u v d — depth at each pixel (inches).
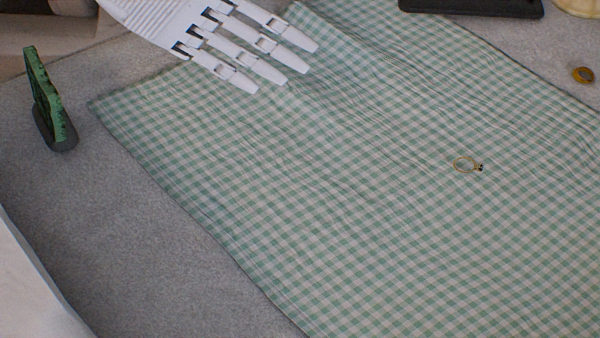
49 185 33.22
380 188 33.03
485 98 35.74
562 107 35.43
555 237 31.66
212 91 35.99
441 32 38.05
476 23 38.54
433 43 37.64
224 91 35.98
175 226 32.12
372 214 32.33
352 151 34.09
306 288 30.45
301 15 37.98
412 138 34.47
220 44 29.80
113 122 35.01
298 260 31.15
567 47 37.70
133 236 31.86
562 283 30.48
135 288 30.56
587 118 35.08
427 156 33.94
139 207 32.62
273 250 31.39
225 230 31.91
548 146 34.22
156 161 33.81
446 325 29.54
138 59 37.29
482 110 35.35
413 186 33.08
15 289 20.99
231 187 33.08
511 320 29.62
